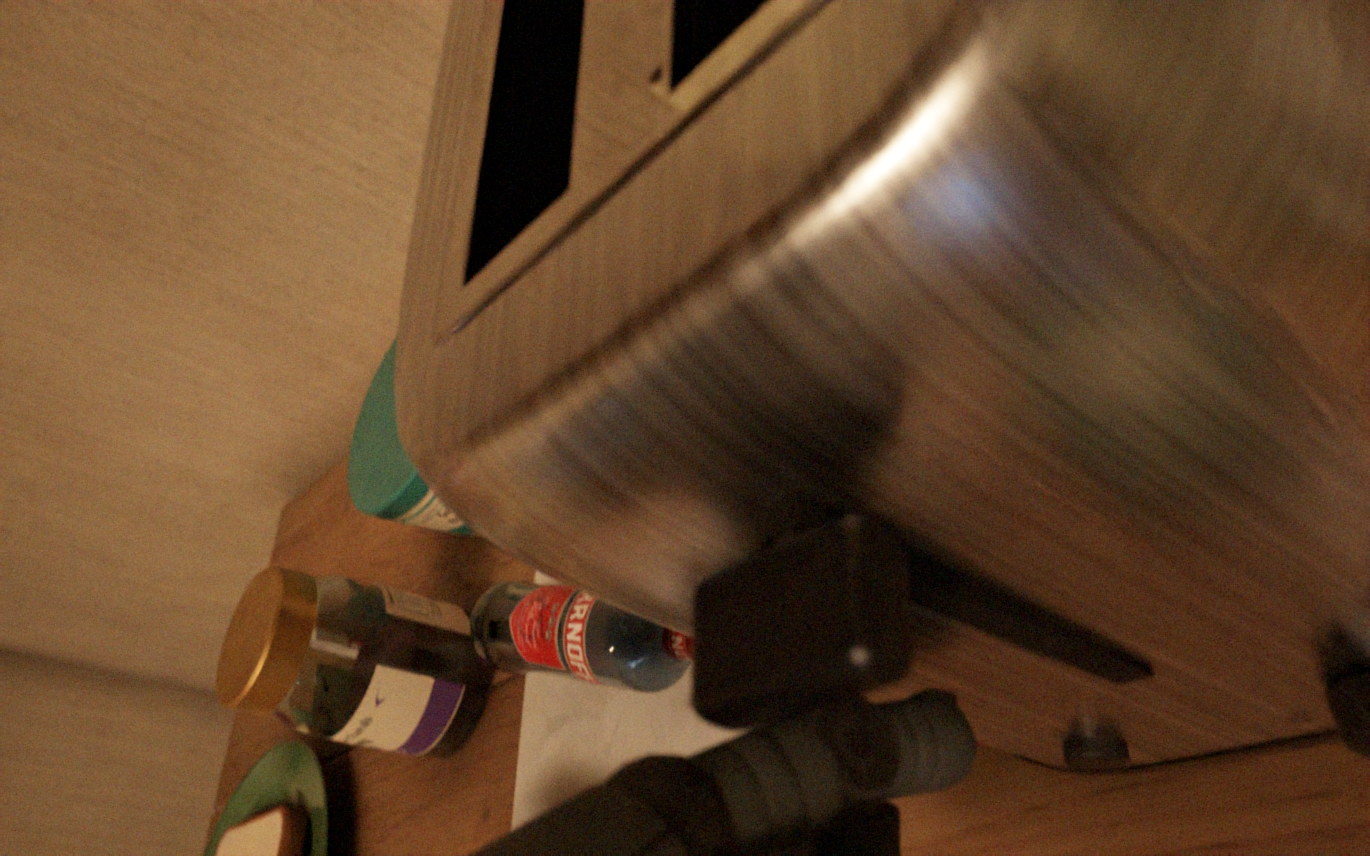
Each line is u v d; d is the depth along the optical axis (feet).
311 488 2.768
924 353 0.420
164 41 1.667
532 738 1.591
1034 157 0.370
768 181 0.415
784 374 0.442
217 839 2.286
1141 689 0.685
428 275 0.677
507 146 0.690
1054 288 0.395
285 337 2.310
